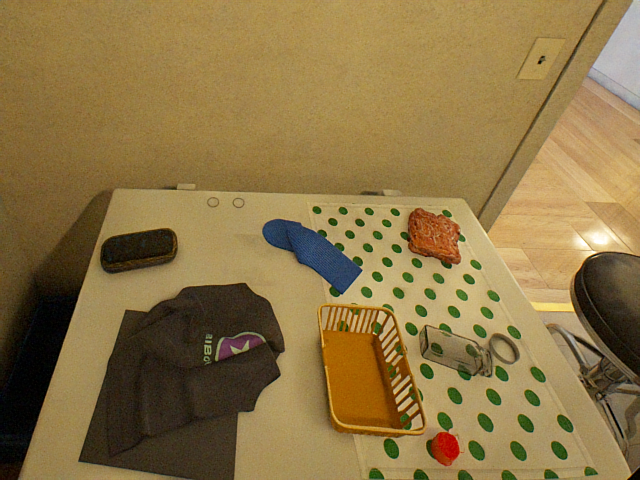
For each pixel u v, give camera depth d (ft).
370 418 2.016
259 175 3.672
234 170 3.639
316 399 2.085
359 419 2.011
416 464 1.883
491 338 2.343
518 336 2.388
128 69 3.056
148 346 2.160
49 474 1.810
